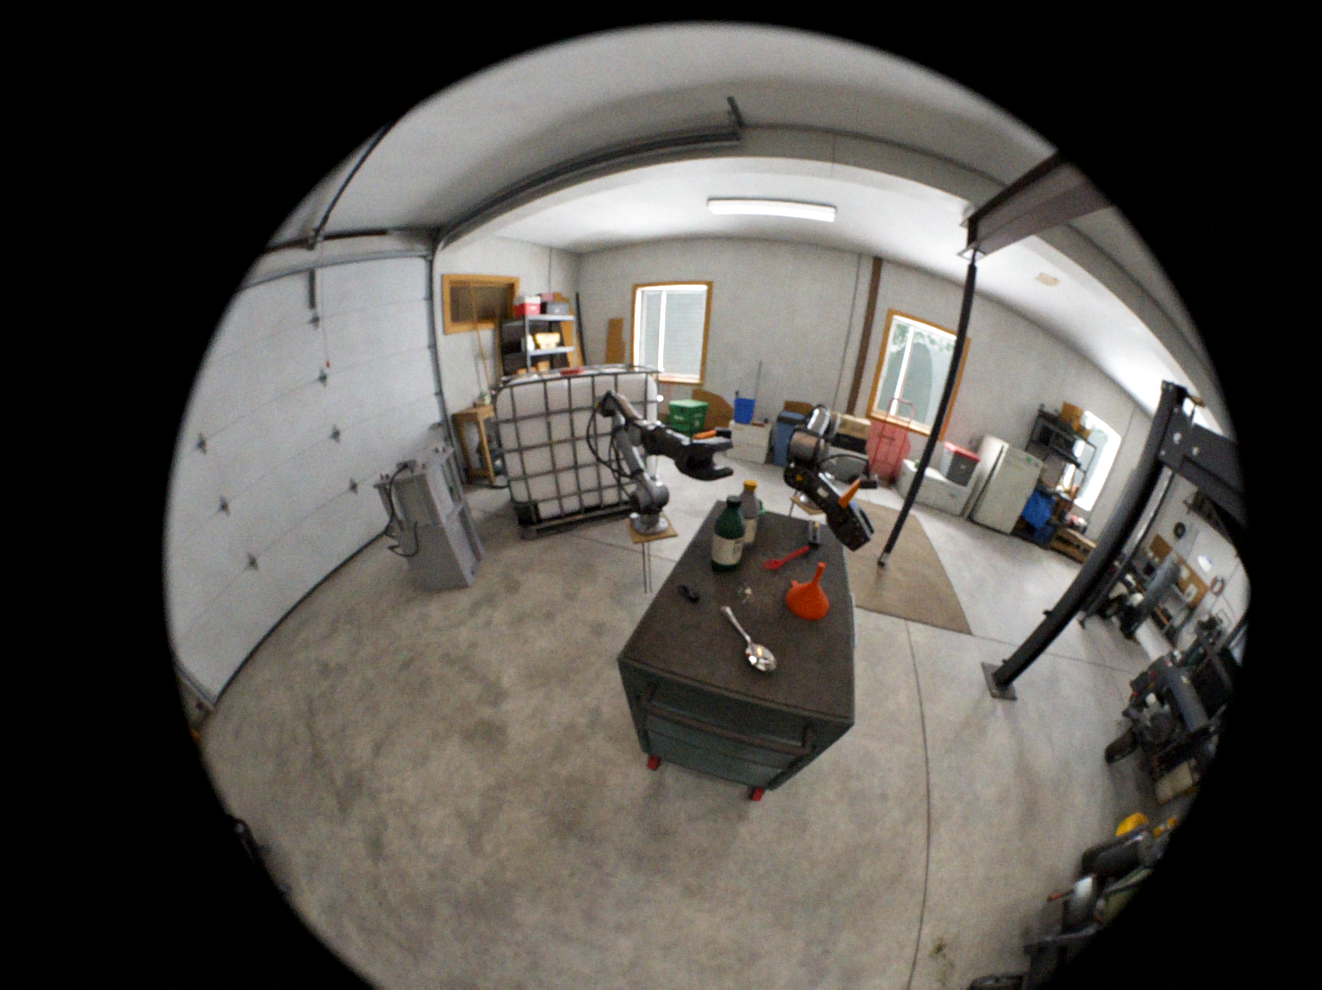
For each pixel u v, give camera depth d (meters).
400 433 2.010
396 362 1.652
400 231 0.854
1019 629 1.777
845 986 0.337
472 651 1.383
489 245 1.858
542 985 0.294
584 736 1.153
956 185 0.530
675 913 0.628
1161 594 1.113
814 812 0.952
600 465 2.186
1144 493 0.497
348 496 1.633
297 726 0.623
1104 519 2.647
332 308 0.766
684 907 0.650
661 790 1.013
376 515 1.986
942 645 1.665
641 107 0.465
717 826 0.912
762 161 0.842
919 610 1.909
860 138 0.536
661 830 0.884
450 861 0.578
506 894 0.558
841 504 0.709
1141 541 1.075
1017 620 1.862
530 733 1.114
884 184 0.772
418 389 2.020
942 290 2.270
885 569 2.269
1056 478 2.866
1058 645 1.612
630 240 2.799
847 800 0.982
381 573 1.712
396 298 1.295
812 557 0.939
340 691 0.925
